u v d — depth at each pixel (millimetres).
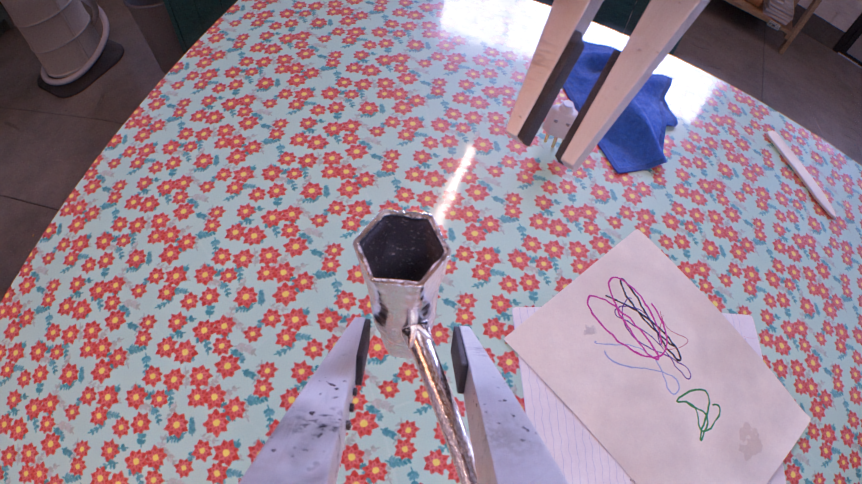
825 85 1540
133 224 480
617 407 449
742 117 515
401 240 138
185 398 450
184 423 447
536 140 497
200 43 526
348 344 148
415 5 536
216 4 1070
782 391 454
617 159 492
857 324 470
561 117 447
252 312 463
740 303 470
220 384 452
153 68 1488
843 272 481
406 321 150
